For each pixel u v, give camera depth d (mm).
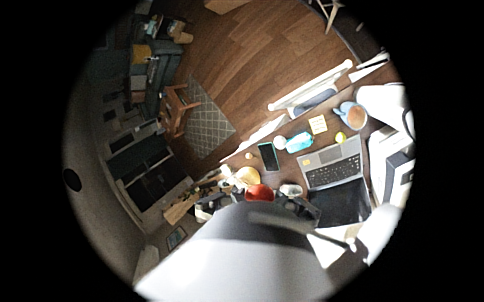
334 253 190
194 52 1173
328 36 386
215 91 1357
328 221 264
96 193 681
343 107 214
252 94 1134
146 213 1904
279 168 507
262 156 525
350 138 257
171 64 1257
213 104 1473
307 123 354
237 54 954
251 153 565
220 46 974
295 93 288
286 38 618
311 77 721
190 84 1513
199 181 1831
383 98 68
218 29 831
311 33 460
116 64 1606
